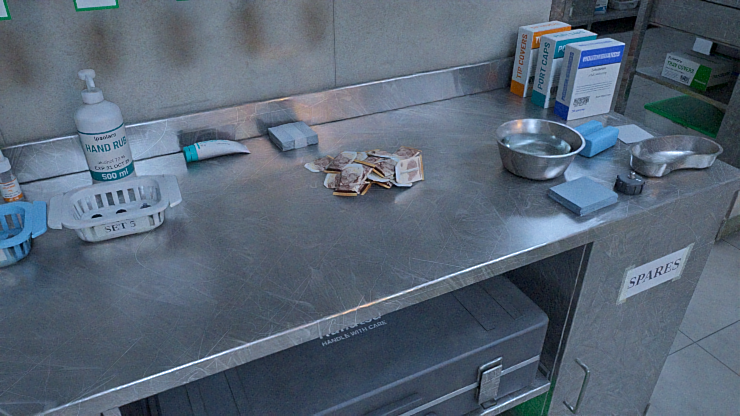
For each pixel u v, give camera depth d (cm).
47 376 61.5
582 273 94.3
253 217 88.1
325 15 108.2
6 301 71.7
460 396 96.6
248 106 108.5
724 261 217.3
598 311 101.8
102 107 88.8
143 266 77.7
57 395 59.4
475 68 128.6
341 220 87.4
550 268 101.1
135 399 62.1
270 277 75.8
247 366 89.4
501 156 99.5
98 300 71.9
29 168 96.0
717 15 216.6
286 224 86.4
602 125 117.4
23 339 66.1
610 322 106.0
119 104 99.1
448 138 111.9
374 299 72.2
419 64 123.2
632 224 90.5
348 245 82.0
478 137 112.4
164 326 68.0
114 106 90.5
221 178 98.3
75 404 58.8
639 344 116.5
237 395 84.4
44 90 92.7
